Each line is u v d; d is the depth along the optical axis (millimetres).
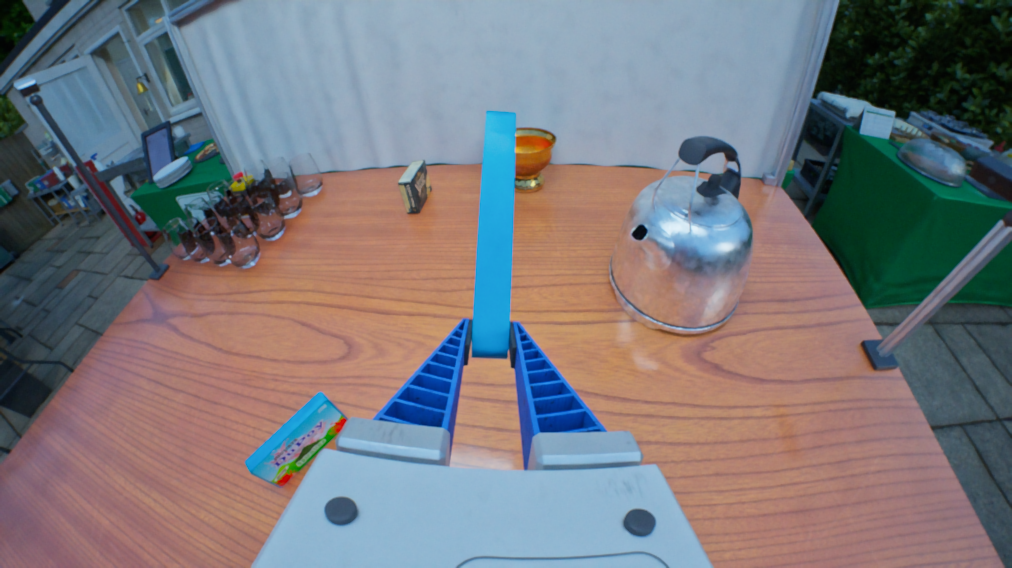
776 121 716
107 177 1887
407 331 584
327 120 950
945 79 1473
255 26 742
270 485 392
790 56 591
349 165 1049
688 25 622
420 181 823
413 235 773
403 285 664
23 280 2610
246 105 926
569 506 57
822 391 395
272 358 559
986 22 1109
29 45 2096
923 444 287
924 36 1493
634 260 514
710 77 695
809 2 494
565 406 111
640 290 518
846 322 469
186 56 784
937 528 213
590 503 57
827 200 1615
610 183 854
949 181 879
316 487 55
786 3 513
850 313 480
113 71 2643
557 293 613
